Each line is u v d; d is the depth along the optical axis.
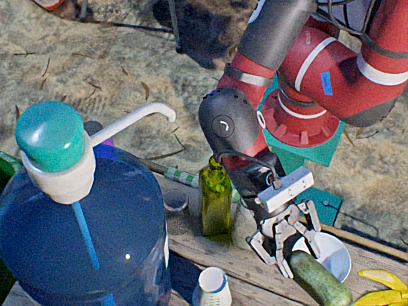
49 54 2.620
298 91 1.452
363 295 1.242
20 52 2.627
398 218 2.212
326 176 2.306
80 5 2.784
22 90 2.514
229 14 2.770
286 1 1.017
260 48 1.060
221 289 1.137
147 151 2.359
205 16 2.759
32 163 0.773
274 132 1.588
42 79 2.544
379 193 2.266
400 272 1.270
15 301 1.227
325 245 1.267
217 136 0.975
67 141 0.740
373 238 2.165
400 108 2.482
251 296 1.239
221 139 0.974
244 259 1.282
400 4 0.996
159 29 2.711
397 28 1.032
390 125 2.437
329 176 2.306
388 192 2.269
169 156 2.348
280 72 1.331
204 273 1.154
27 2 2.791
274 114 1.607
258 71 1.084
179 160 2.338
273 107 1.631
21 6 2.777
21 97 2.497
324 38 1.268
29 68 2.576
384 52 1.080
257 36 1.056
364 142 2.391
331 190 2.273
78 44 2.653
